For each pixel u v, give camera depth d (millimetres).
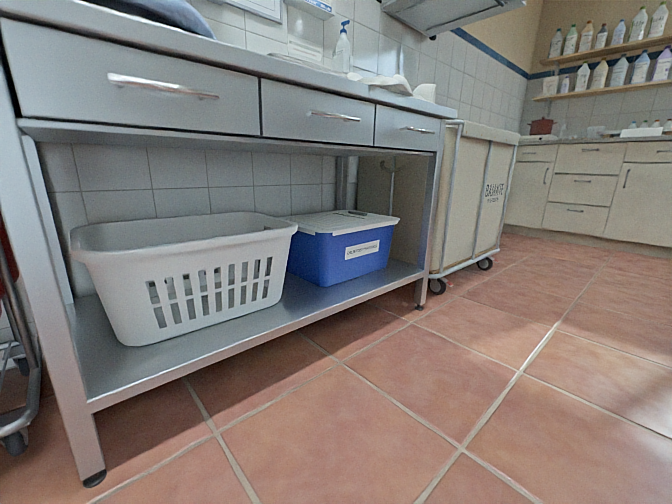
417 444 715
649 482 639
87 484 604
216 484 617
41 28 422
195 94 531
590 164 2499
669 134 2183
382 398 855
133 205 1068
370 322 1270
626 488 626
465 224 1552
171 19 517
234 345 753
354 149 905
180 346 740
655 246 2349
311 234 1067
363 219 1228
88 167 963
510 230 3104
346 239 1103
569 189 2630
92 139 704
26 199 451
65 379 534
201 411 800
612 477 648
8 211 442
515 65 2895
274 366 981
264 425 759
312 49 1403
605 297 1573
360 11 1538
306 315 906
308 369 970
